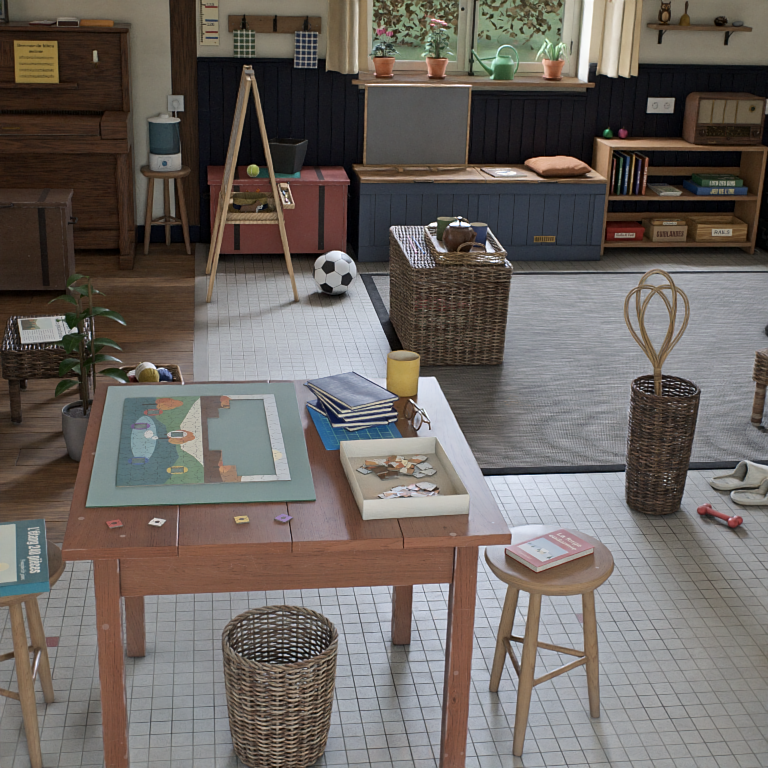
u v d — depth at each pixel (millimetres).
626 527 4066
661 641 3438
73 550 2325
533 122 7247
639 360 5563
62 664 3249
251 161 7113
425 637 3421
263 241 6853
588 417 4921
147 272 6644
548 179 6931
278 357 5474
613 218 7488
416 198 6889
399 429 2900
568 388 5212
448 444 2828
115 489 2557
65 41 6528
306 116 7066
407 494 2560
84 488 2564
